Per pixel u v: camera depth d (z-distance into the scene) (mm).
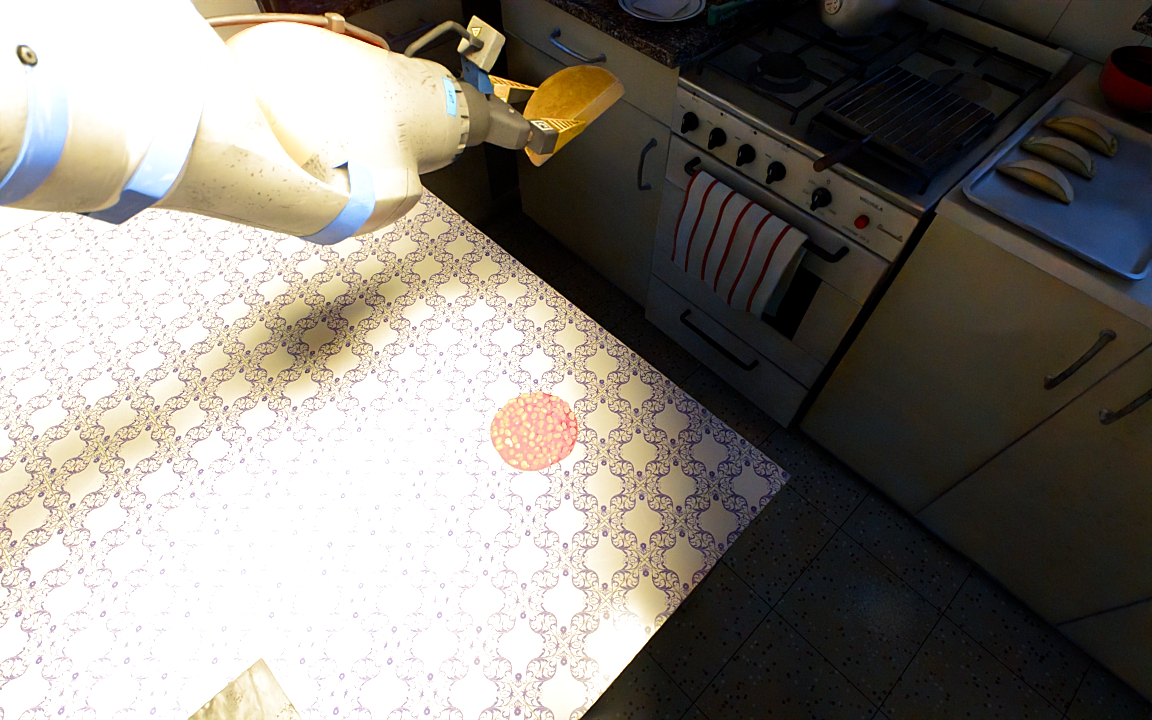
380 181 472
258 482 807
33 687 667
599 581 739
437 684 673
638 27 1221
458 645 696
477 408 876
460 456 833
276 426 856
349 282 1012
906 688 1350
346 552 756
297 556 752
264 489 802
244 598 723
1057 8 1165
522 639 701
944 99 1084
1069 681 1361
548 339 949
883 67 1217
